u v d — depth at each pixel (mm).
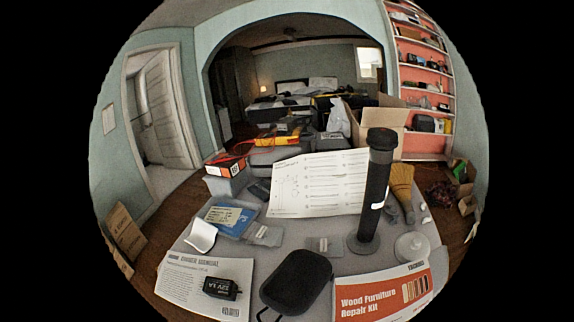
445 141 1731
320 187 478
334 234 400
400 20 1114
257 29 3085
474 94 666
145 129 2852
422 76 1500
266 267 336
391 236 349
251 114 3915
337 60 4680
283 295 230
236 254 373
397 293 166
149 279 748
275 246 390
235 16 1743
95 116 606
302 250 319
